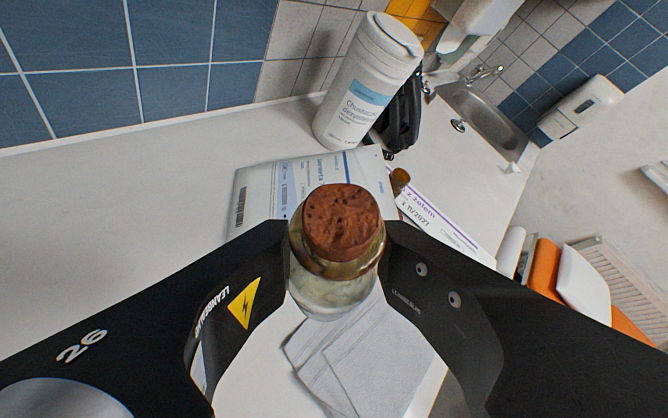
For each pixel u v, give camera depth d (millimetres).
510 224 1998
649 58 956
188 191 377
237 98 486
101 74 307
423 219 567
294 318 349
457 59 979
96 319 51
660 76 1275
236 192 400
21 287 252
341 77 465
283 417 288
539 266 1372
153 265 310
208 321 59
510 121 1297
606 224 1633
